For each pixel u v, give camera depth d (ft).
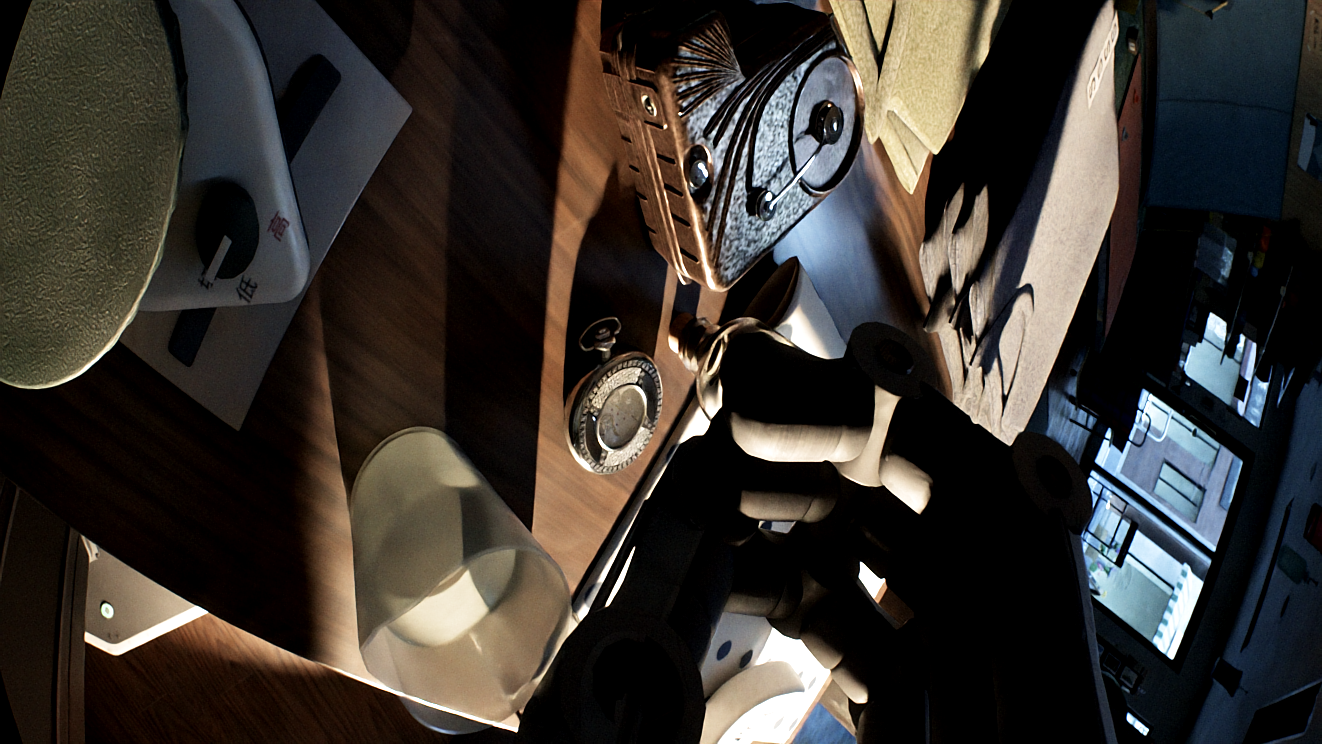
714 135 0.709
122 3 0.175
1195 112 6.792
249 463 0.603
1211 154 7.162
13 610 0.907
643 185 0.794
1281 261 8.624
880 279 1.297
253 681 3.326
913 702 0.350
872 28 0.989
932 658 0.329
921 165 1.199
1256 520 15.225
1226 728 10.387
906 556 0.347
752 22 0.780
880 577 0.367
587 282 0.836
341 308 0.629
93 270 0.206
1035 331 1.634
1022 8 1.368
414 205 0.648
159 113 0.210
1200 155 7.281
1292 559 8.131
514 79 0.671
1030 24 1.349
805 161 0.831
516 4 0.638
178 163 0.227
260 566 0.645
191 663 2.965
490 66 0.647
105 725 2.527
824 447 0.309
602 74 0.723
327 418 0.657
